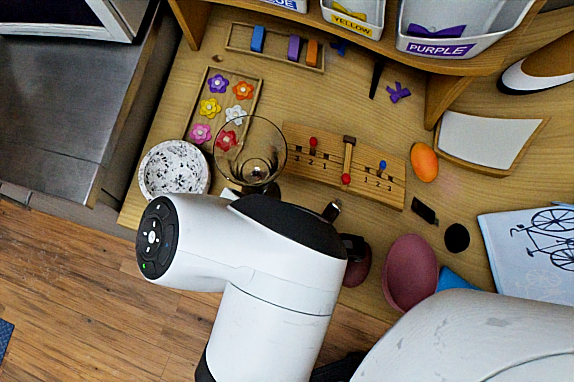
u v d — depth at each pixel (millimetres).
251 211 337
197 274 350
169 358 1508
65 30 736
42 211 1684
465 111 531
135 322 1581
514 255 471
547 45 474
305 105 692
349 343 1241
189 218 345
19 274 1820
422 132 569
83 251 1712
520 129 484
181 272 353
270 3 539
